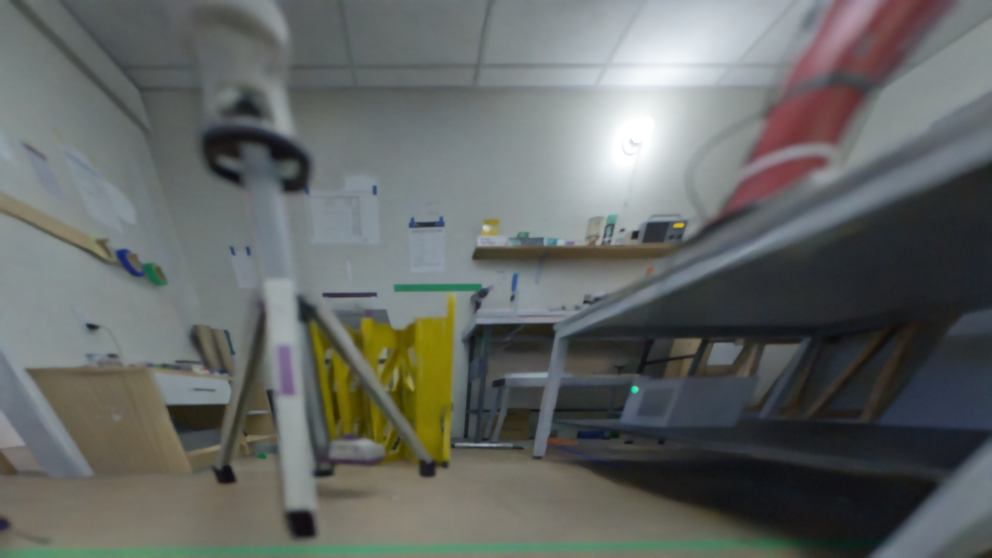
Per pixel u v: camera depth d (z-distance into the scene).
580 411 2.691
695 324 1.403
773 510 0.941
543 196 2.001
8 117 1.217
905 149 0.424
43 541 0.717
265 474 1.468
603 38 1.517
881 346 1.463
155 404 1.325
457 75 1.683
